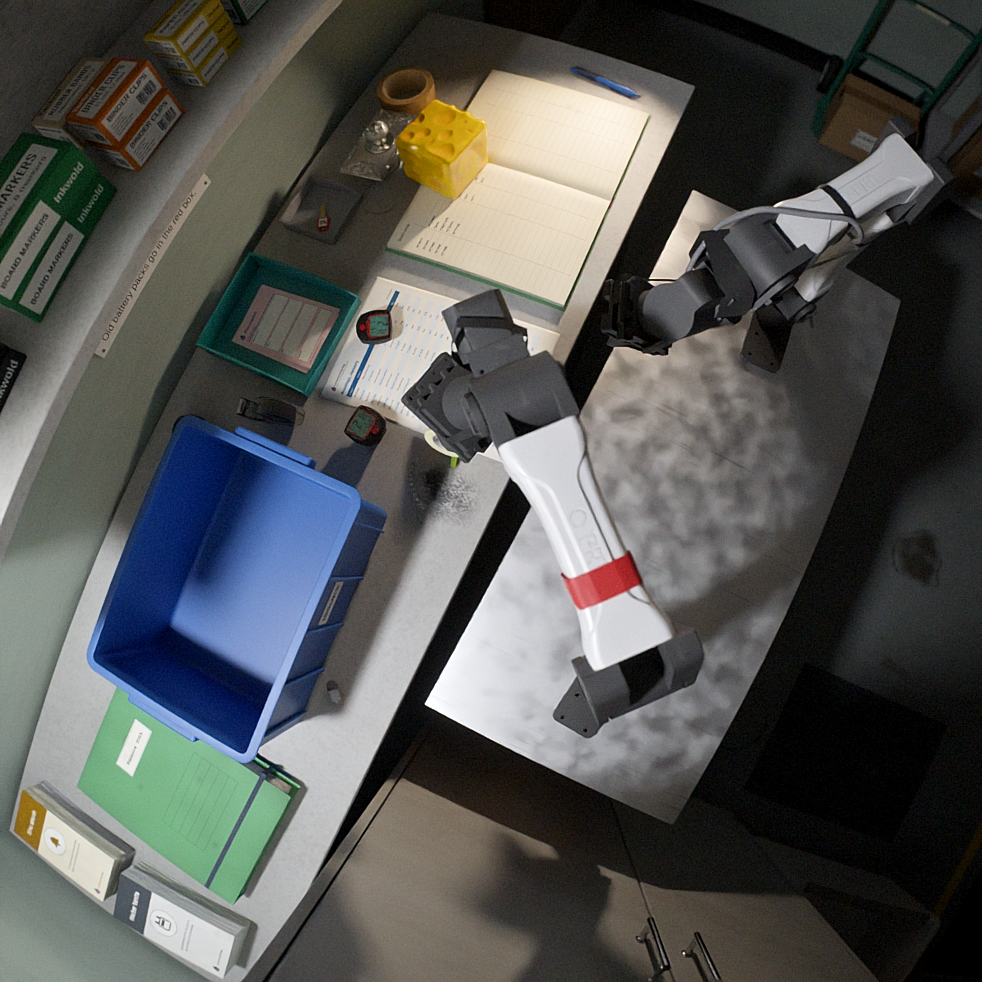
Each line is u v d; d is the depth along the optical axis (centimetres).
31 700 81.1
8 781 79.3
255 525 83.5
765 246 50.5
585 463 43.2
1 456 41.1
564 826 94.8
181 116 44.6
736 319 58.1
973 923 136.0
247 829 74.0
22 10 35.4
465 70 93.3
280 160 86.6
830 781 149.9
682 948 64.2
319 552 82.3
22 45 38.0
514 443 43.5
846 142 170.9
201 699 72.0
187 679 75.9
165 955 76.4
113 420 79.3
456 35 94.9
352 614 81.3
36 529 71.7
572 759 83.4
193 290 83.5
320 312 87.1
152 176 43.7
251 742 63.1
